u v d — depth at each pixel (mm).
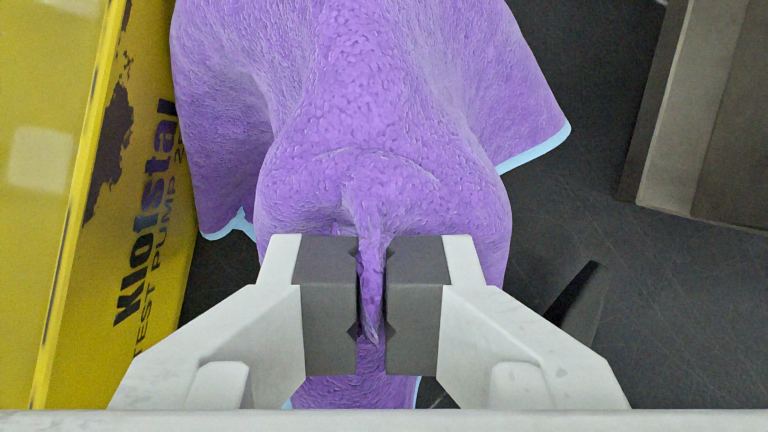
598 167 275
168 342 68
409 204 97
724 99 249
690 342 284
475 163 115
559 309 243
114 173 158
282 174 105
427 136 108
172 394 61
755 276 282
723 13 249
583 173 275
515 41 176
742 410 52
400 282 82
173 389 61
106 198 158
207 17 139
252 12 126
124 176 166
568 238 277
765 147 217
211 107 183
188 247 255
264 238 122
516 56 179
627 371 284
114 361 194
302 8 108
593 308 238
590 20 269
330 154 97
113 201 163
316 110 102
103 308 174
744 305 283
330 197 99
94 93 142
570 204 276
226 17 133
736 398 287
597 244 278
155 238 207
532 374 64
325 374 90
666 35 262
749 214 217
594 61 270
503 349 72
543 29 268
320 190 99
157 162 189
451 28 142
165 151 194
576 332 235
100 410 51
